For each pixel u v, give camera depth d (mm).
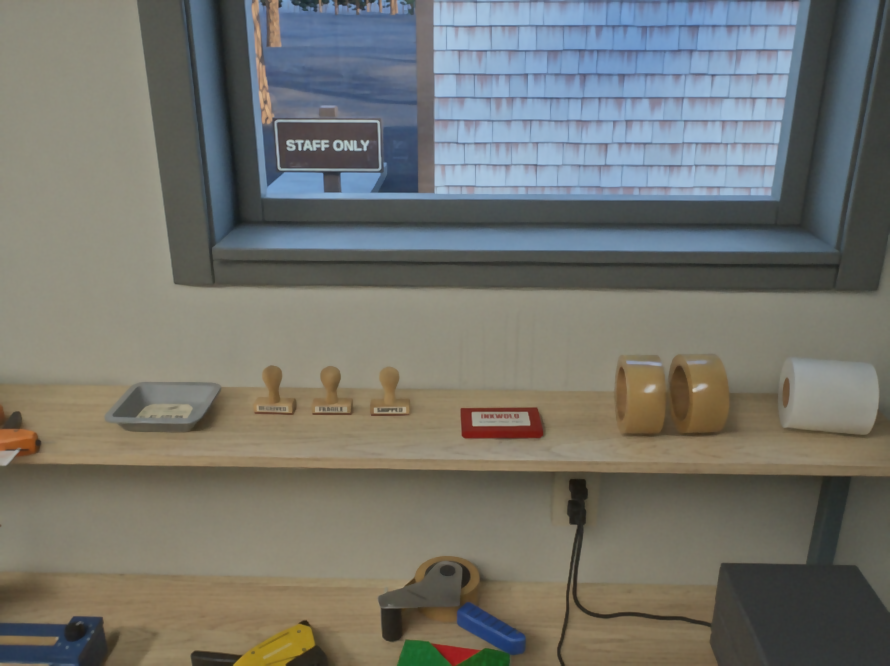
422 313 1227
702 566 1381
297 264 1189
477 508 1353
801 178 1256
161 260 1209
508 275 1185
